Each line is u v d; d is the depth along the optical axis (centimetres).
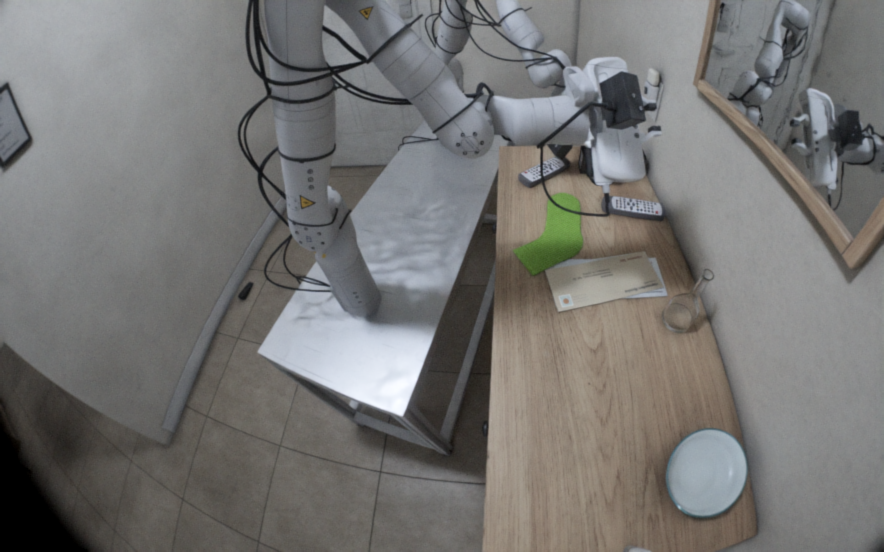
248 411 108.3
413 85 40.5
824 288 28.5
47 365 38.7
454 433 108.9
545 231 78.5
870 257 21.3
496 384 52.2
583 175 95.1
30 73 35.7
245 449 94.6
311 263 175.8
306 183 46.2
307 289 71.7
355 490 89.2
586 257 72.4
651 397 47.3
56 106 50.7
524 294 66.2
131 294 88.2
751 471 32.6
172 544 48.1
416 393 62.2
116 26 70.7
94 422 75.9
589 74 47.2
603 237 76.6
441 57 96.4
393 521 81.2
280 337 67.5
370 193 107.5
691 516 30.1
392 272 82.7
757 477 30.6
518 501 36.8
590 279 67.4
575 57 186.3
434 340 70.4
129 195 91.1
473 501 88.2
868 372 18.1
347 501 85.4
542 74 74.0
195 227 131.8
